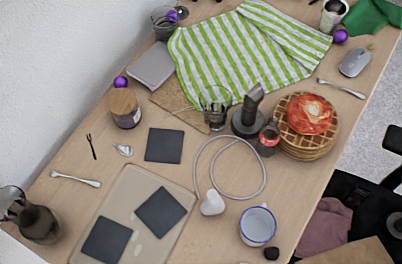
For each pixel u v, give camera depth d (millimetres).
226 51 1266
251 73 1230
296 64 1244
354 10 1300
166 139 1150
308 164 1114
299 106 1060
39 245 1043
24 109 976
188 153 1137
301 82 1222
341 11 1247
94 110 1202
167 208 1064
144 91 1224
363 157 1907
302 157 1103
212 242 1034
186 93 1205
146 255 1021
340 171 1408
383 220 1313
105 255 1018
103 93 1268
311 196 1076
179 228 1047
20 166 1069
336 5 1247
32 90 969
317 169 1107
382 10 1303
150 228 1043
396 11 1295
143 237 1040
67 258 1028
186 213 1061
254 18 1297
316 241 1298
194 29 1310
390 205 1343
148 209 1064
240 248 1026
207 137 1156
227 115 1183
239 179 1101
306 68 1228
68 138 1168
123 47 1243
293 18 1317
